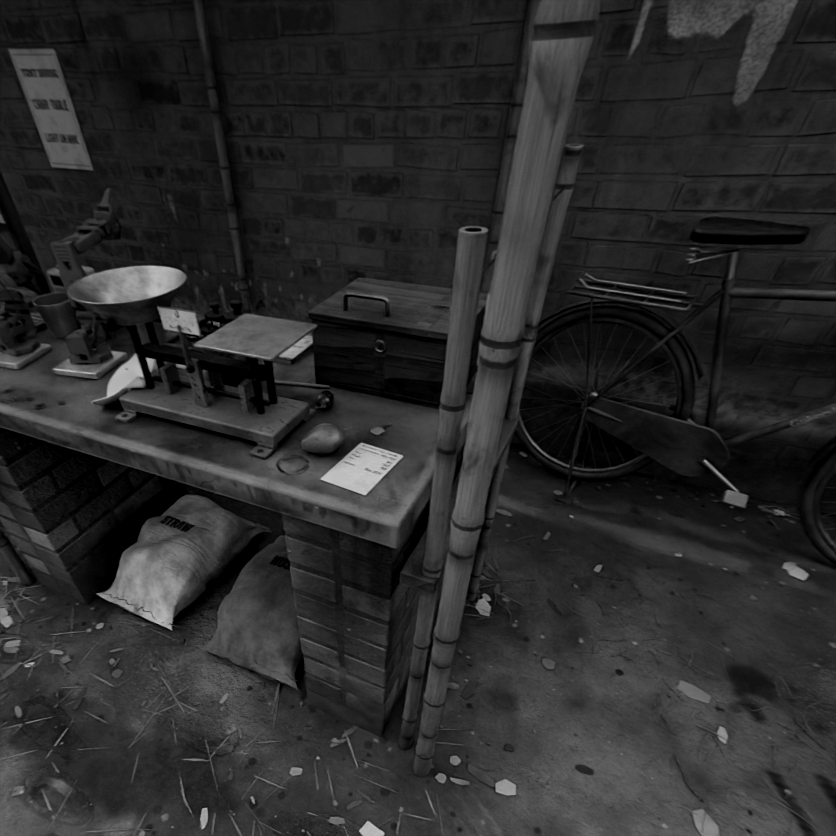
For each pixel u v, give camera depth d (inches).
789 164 61.59
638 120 64.46
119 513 75.15
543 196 18.31
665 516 84.57
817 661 64.57
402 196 81.09
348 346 44.67
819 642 66.53
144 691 64.70
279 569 65.94
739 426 81.01
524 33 62.40
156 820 53.79
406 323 41.49
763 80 58.60
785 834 51.06
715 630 68.31
